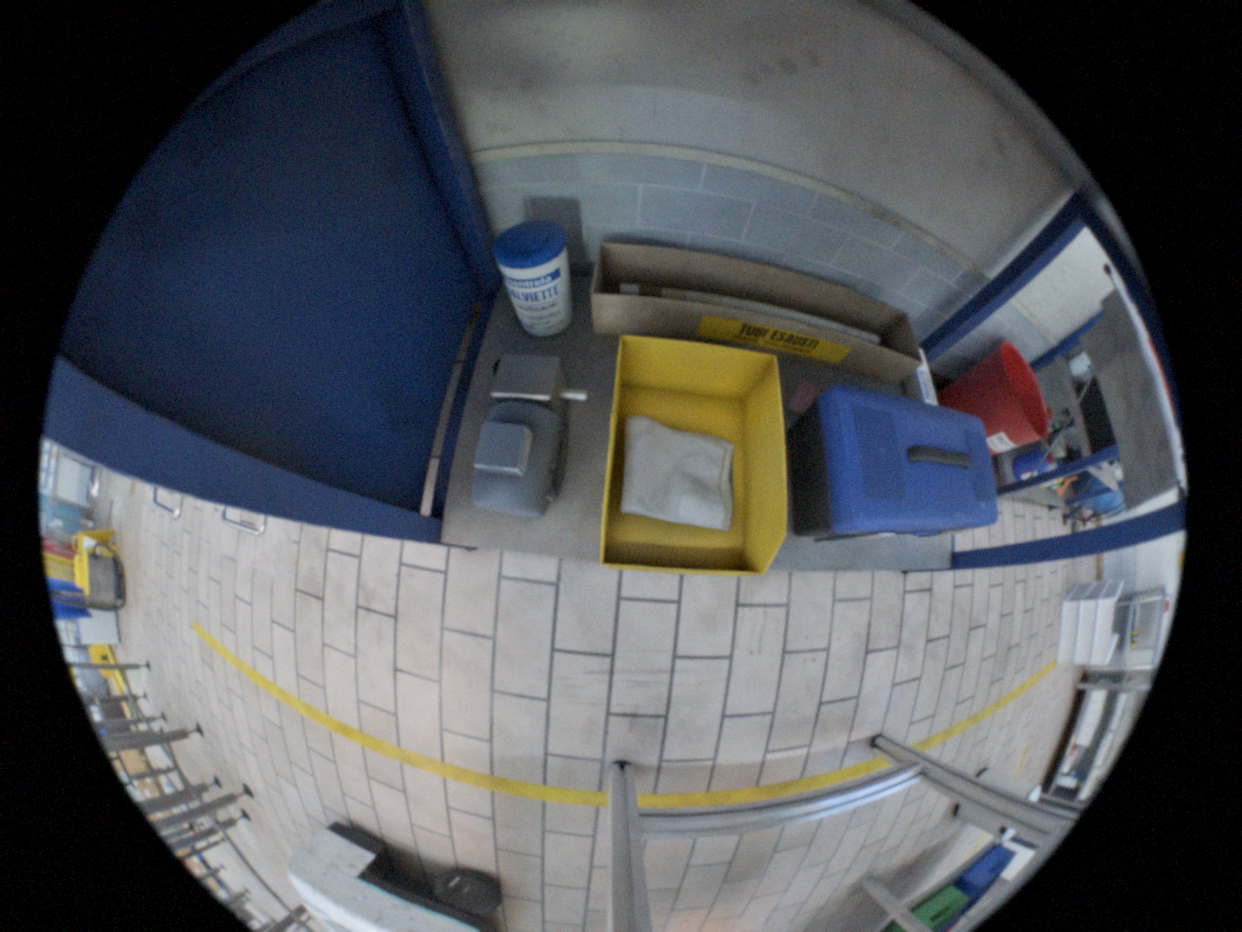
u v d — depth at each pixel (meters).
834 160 0.308
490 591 0.694
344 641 0.656
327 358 0.283
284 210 0.148
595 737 0.627
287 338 0.218
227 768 0.464
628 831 0.379
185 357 0.106
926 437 0.388
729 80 0.224
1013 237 0.222
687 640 0.675
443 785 0.582
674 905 0.481
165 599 0.613
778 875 0.496
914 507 0.365
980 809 0.166
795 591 0.694
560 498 0.549
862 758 0.588
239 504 0.163
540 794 0.589
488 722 0.629
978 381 0.543
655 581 0.701
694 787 0.595
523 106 0.291
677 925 0.448
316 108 0.096
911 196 0.302
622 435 0.567
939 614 0.668
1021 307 0.353
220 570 0.672
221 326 0.135
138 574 0.611
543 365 0.466
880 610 0.679
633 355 0.487
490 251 0.553
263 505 0.189
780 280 0.558
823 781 0.580
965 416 0.399
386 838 0.513
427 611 0.681
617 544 0.530
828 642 0.667
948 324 0.510
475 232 0.485
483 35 0.145
